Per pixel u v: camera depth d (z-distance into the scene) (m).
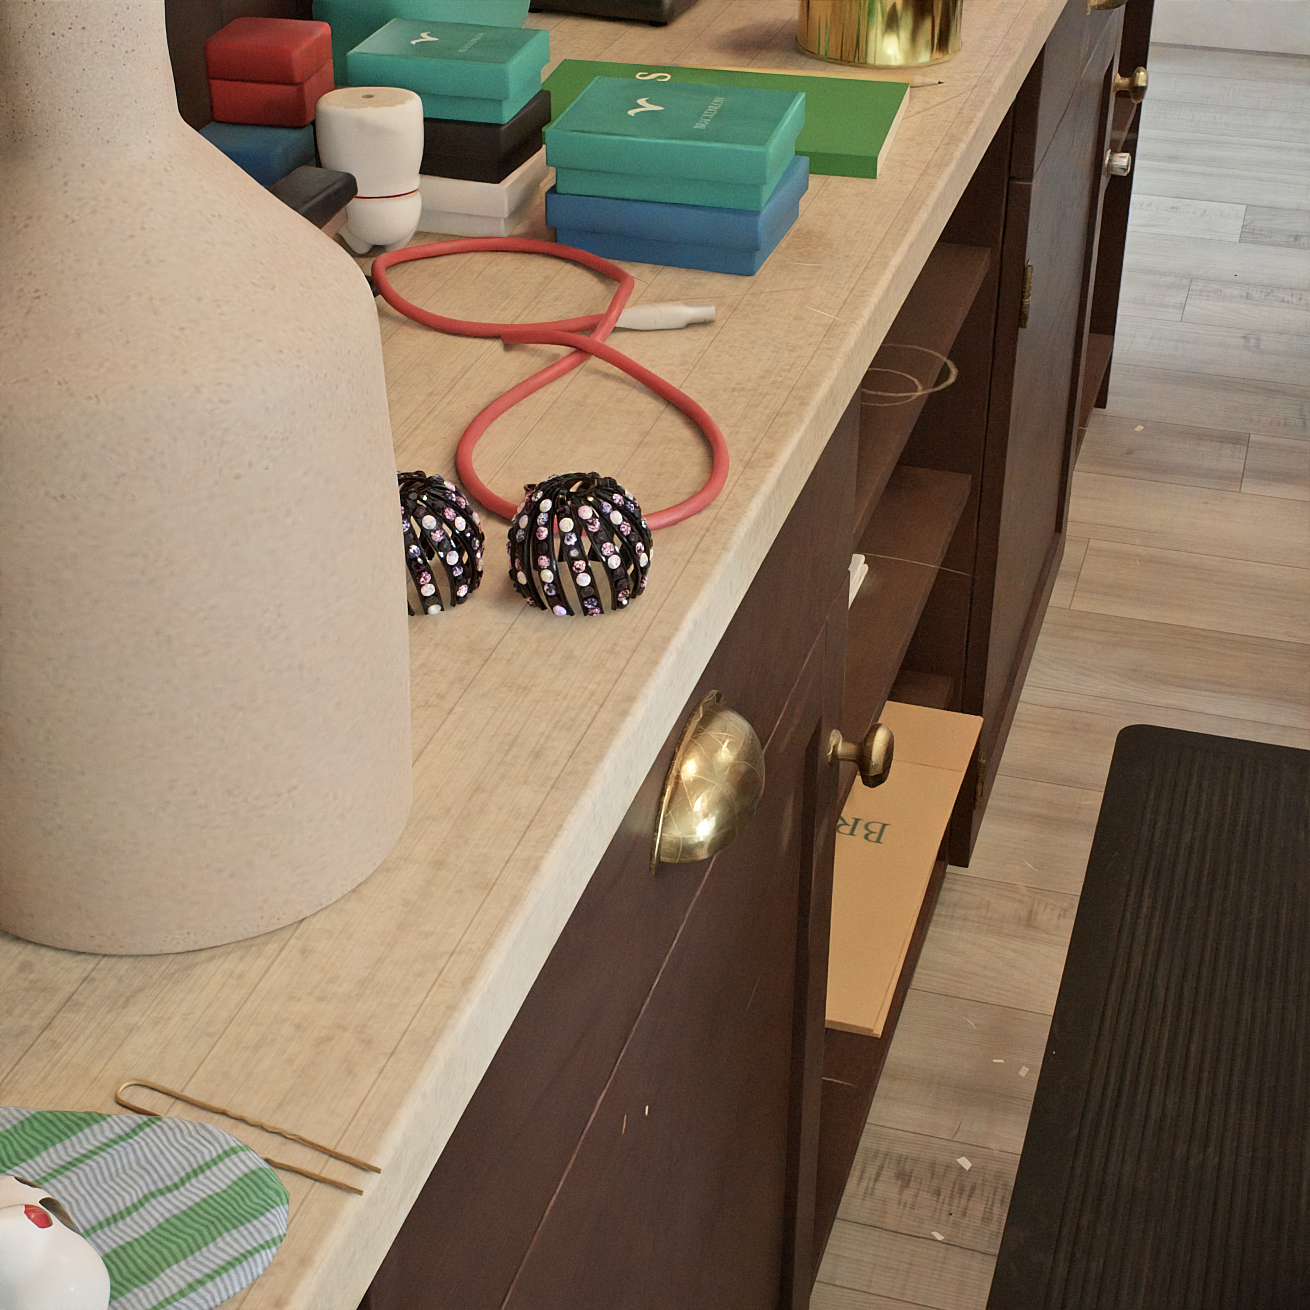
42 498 0.535
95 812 0.581
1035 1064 1.909
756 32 1.383
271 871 0.606
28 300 0.533
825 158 1.152
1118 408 3.044
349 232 1.044
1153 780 2.268
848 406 1.075
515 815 0.666
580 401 0.918
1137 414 3.028
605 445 0.882
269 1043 0.579
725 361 0.953
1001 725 2.088
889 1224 1.749
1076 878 2.135
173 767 0.576
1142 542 2.715
